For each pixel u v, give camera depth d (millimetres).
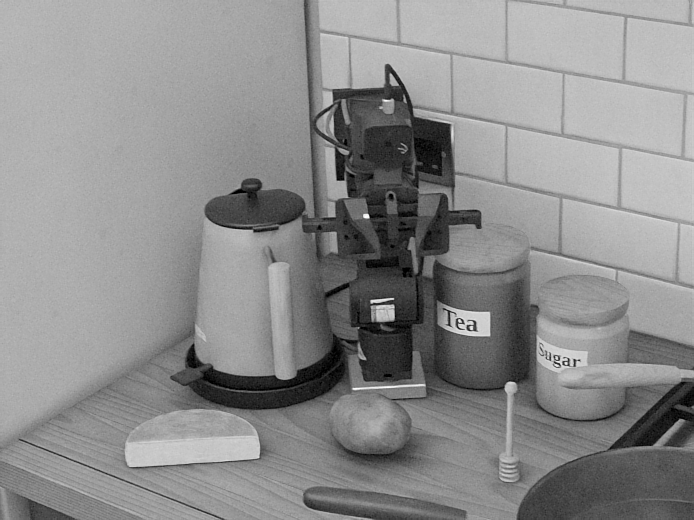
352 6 1968
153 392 1806
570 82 1822
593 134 1829
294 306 1746
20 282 1698
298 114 2043
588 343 1669
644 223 1831
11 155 1648
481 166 1939
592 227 1875
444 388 1789
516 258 1726
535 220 1921
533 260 1943
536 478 1611
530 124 1875
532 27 1825
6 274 1679
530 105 1865
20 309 1707
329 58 2019
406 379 1775
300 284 1746
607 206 1855
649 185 1809
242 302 1733
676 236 1814
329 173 2088
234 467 1652
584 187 1862
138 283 1857
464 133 1936
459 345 1762
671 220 1811
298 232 1736
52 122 1686
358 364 1812
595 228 1873
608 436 1681
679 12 1710
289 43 1995
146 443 1647
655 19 1732
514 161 1907
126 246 1825
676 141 1769
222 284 1737
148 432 1666
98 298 1805
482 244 1752
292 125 2037
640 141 1796
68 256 1750
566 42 1806
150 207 1845
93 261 1785
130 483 1635
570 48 1806
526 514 1433
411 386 1763
